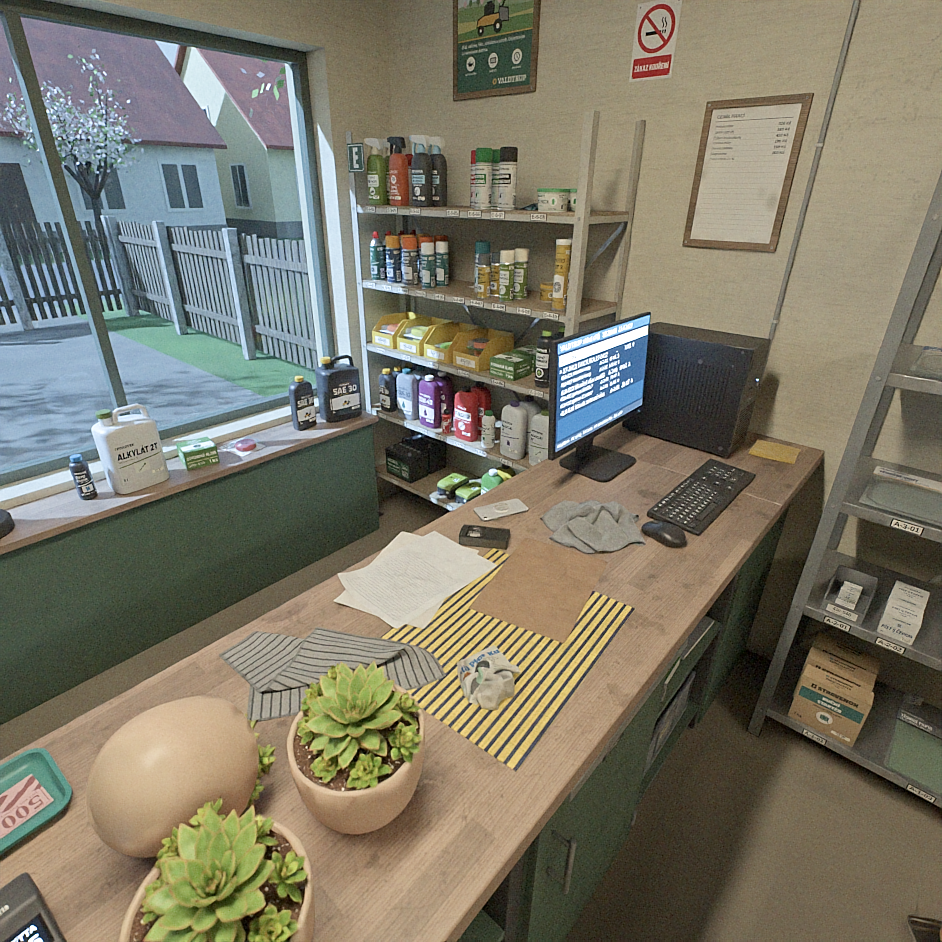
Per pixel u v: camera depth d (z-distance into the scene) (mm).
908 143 1495
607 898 1495
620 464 1725
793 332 1821
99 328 2126
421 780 814
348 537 2939
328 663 1000
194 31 2061
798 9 1553
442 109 2432
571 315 1947
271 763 771
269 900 571
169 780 637
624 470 1714
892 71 1470
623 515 1440
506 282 2115
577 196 1790
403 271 2587
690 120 1817
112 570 2075
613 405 1716
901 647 1539
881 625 1571
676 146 1869
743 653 2291
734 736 1942
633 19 1830
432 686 965
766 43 1623
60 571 1943
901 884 1532
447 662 1014
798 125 1623
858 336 1708
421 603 1156
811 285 1745
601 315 2085
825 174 1632
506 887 949
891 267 1603
